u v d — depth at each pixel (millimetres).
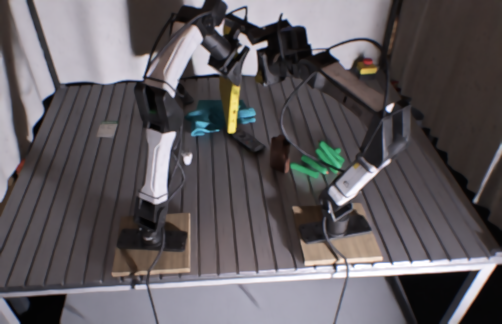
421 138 1589
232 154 1569
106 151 1614
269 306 1835
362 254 1196
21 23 1704
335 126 1676
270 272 1193
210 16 1070
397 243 1240
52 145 1656
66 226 1344
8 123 1510
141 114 1084
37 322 2085
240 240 1273
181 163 1547
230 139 1635
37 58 1820
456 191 1382
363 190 1404
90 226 1340
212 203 1390
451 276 2174
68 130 1725
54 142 1670
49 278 1203
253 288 1903
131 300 1885
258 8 1789
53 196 1448
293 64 1045
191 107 1809
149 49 1907
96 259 1245
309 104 1787
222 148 1597
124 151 1610
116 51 1907
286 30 1043
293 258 1232
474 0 1292
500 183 1255
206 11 1045
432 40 1567
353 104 963
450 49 1448
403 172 1462
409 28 1746
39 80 1862
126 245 1243
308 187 1425
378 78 1915
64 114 1812
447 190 1390
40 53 1828
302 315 1797
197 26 1046
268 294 1878
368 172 1002
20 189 1479
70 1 1761
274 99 1826
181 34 1045
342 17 1839
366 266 1192
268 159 1539
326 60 1019
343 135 1623
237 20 1200
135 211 1189
